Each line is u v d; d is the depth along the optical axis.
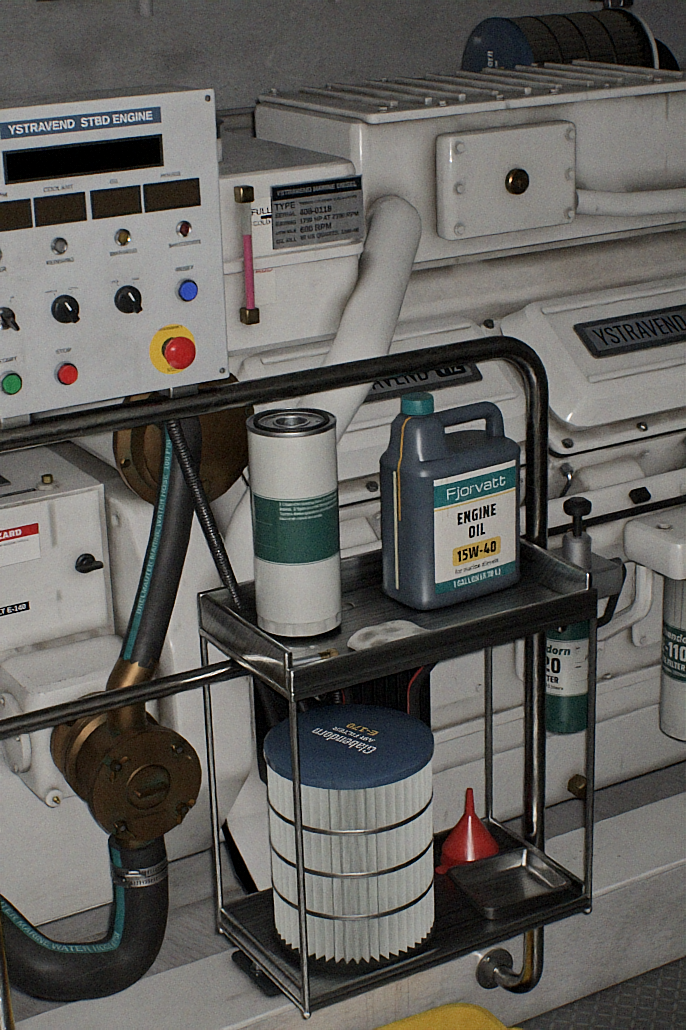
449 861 2.733
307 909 2.474
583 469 2.920
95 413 2.192
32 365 2.127
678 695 2.900
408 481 2.439
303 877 2.350
